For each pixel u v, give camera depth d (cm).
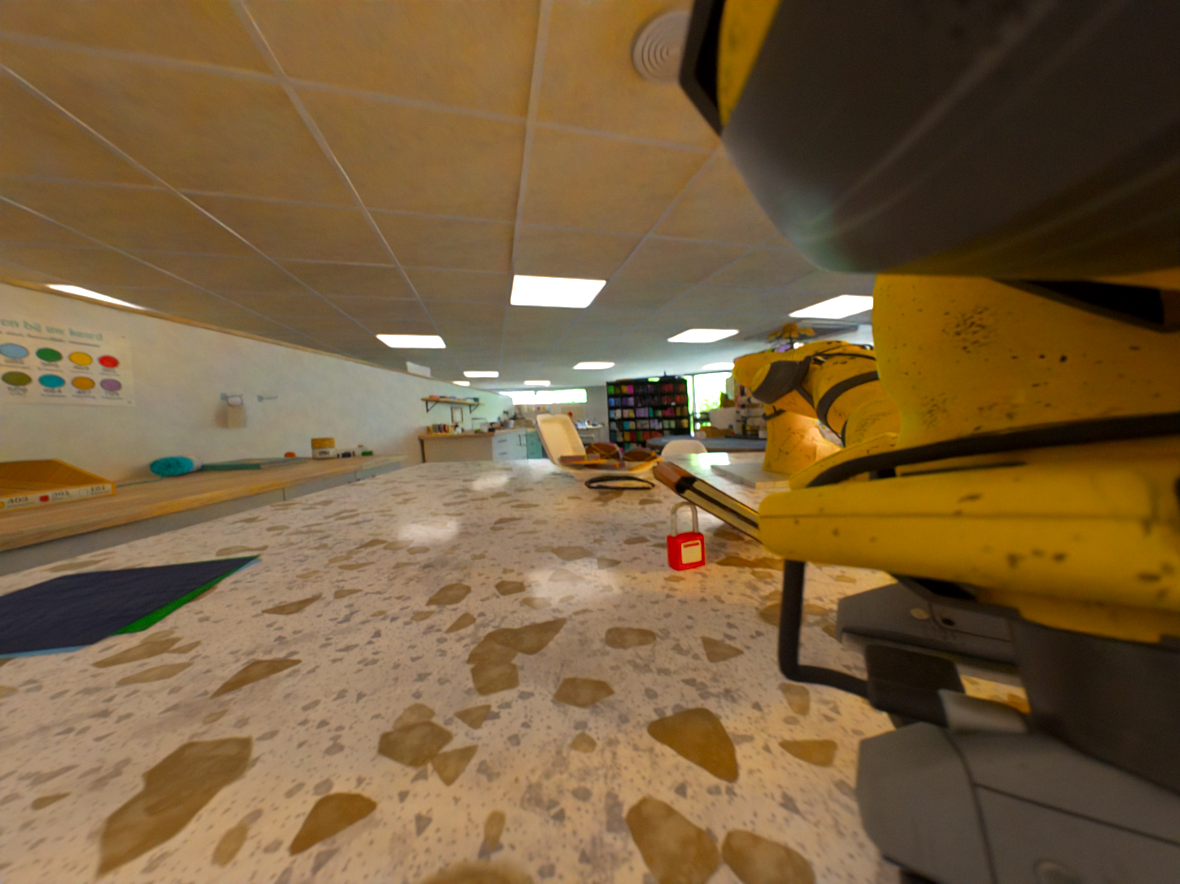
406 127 117.0
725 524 54.2
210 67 95.1
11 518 65.8
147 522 76.6
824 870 13.1
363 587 37.2
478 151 128.5
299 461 147.9
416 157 130.4
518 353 524.3
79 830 15.3
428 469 128.9
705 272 245.7
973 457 9.5
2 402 93.1
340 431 215.1
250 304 279.4
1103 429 7.4
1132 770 7.0
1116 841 6.8
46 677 25.0
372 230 178.5
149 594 36.7
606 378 904.0
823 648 25.4
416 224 174.5
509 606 32.5
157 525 78.3
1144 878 6.5
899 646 15.3
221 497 88.7
